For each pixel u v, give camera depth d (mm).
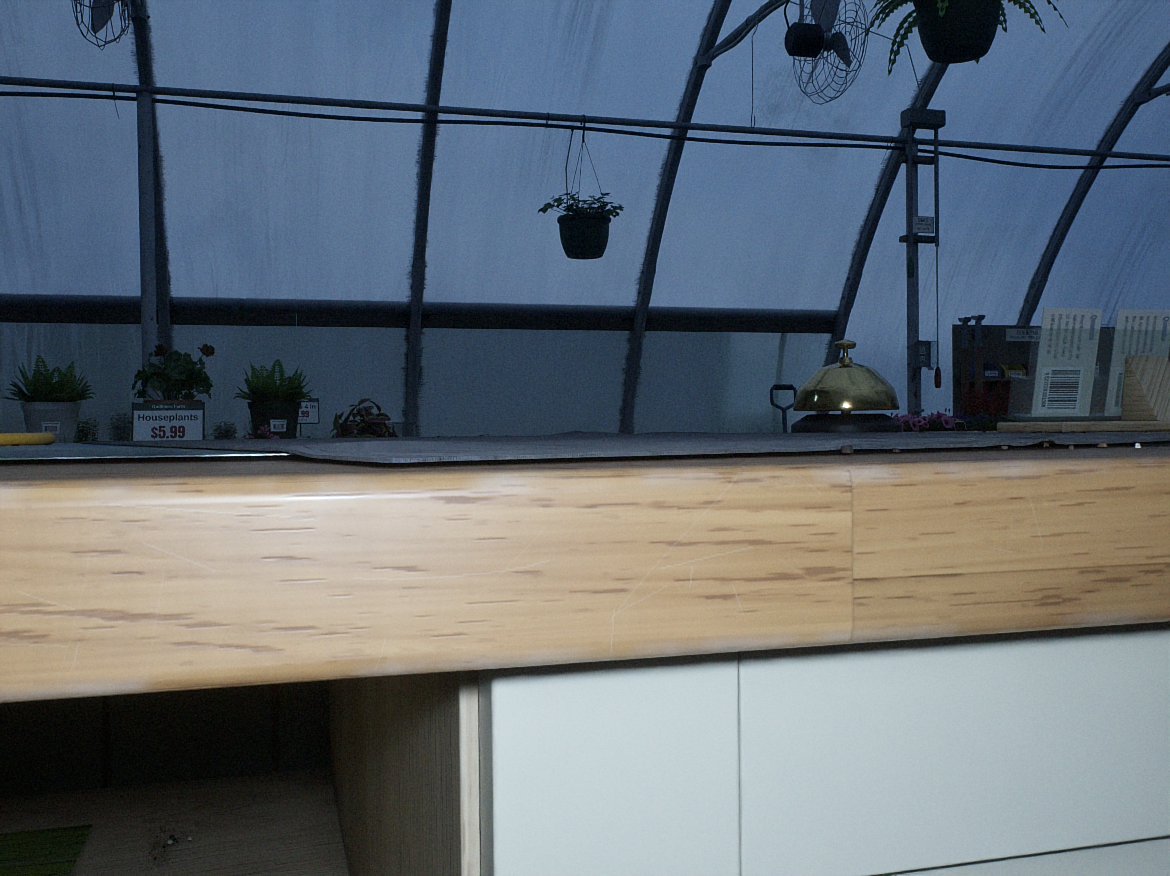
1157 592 265
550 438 496
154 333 4757
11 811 776
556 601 225
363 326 5790
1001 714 289
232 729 851
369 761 521
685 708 265
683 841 265
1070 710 295
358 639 215
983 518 252
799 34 3988
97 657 202
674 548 232
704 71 5249
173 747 840
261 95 4869
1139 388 878
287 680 213
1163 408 869
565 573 226
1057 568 258
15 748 810
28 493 200
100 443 555
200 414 3079
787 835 273
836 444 306
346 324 5765
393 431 2959
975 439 341
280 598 211
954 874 295
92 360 5536
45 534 200
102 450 391
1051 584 257
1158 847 312
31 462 319
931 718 283
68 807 783
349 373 5901
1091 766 297
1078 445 394
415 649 218
